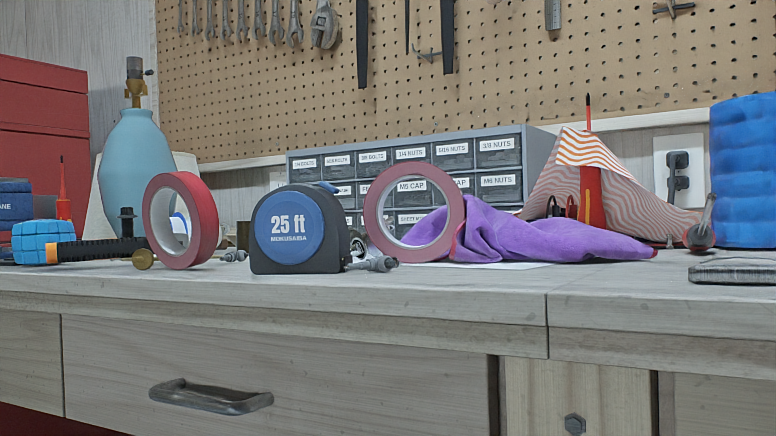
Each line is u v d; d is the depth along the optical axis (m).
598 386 0.365
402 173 0.551
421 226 0.616
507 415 0.397
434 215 0.603
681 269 0.429
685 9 0.892
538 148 0.902
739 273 0.327
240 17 1.333
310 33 1.262
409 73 1.141
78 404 0.655
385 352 0.445
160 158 1.087
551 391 0.380
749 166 0.572
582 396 0.370
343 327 0.405
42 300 0.599
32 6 1.858
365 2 1.141
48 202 1.071
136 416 0.603
